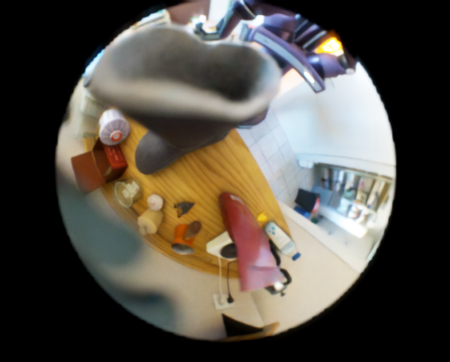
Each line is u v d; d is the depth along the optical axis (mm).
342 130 401
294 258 157
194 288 165
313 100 524
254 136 1173
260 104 52
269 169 1311
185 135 54
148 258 152
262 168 1281
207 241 299
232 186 276
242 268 64
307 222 487
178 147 135
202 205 267
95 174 98
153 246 196
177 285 138
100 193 122
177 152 149
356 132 252
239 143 257
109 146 131
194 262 275
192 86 83
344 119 324
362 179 465
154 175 222
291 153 1363
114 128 113
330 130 543
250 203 301
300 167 1476
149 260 149
